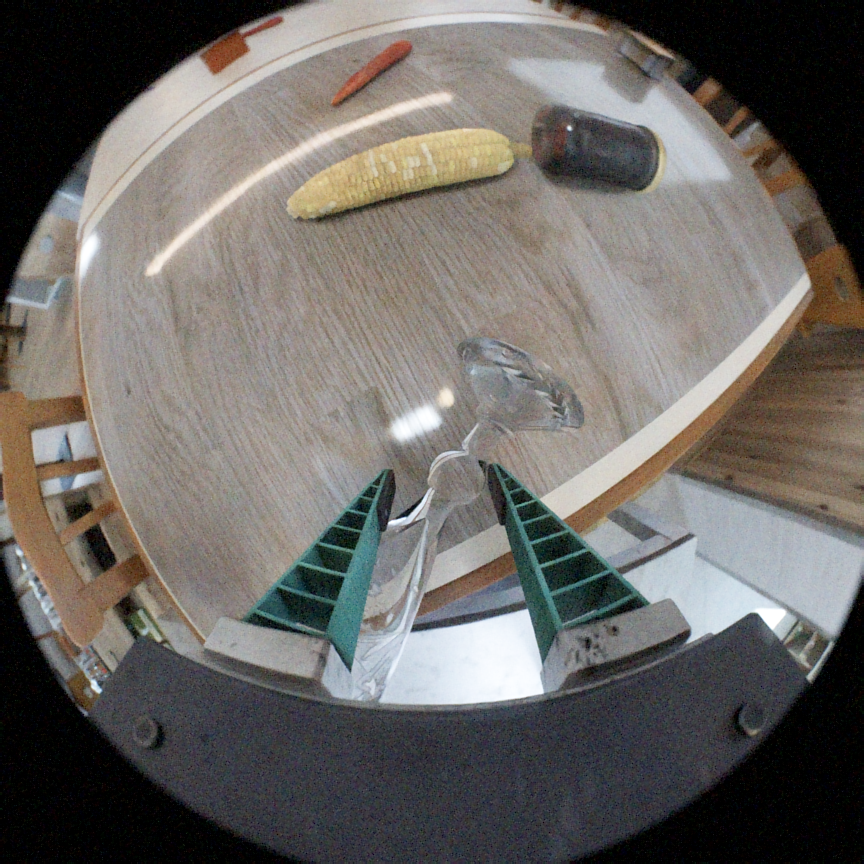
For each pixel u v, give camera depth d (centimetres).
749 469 61.3
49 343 86.4
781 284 18.9
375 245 19.0
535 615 6.2
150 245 18.0
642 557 31.7
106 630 60.0
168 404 19.8
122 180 16.0
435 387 20.0
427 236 19.0
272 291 19.2
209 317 19.2
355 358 19.8
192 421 20.0
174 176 17.0
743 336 19.7
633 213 18.6
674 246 18.9
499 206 18.7
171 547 21.1
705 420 20.7
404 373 19.9
